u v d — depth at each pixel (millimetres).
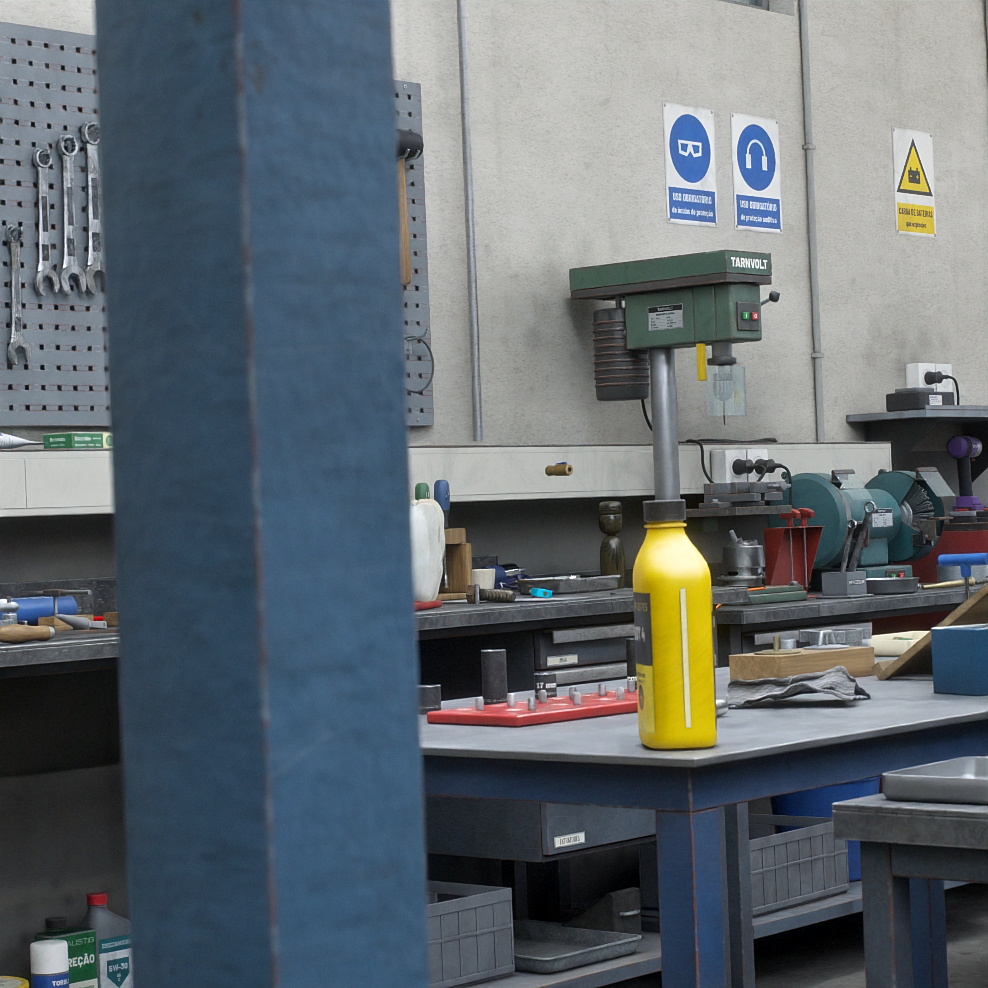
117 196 677
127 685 679
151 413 670
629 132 6057
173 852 668
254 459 645
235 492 648
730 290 5534
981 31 7302
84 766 4752
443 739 2348
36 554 4684
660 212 6137
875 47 6879
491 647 4851
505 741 2302
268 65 652
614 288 5716
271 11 653
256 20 649
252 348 645
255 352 646
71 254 4724
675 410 5722
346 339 670
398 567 682
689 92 6241
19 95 4667
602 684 2658
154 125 667
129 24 673
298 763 651
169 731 668
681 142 6207
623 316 5756
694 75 6259
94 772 4769
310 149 662
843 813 2057
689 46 6248
